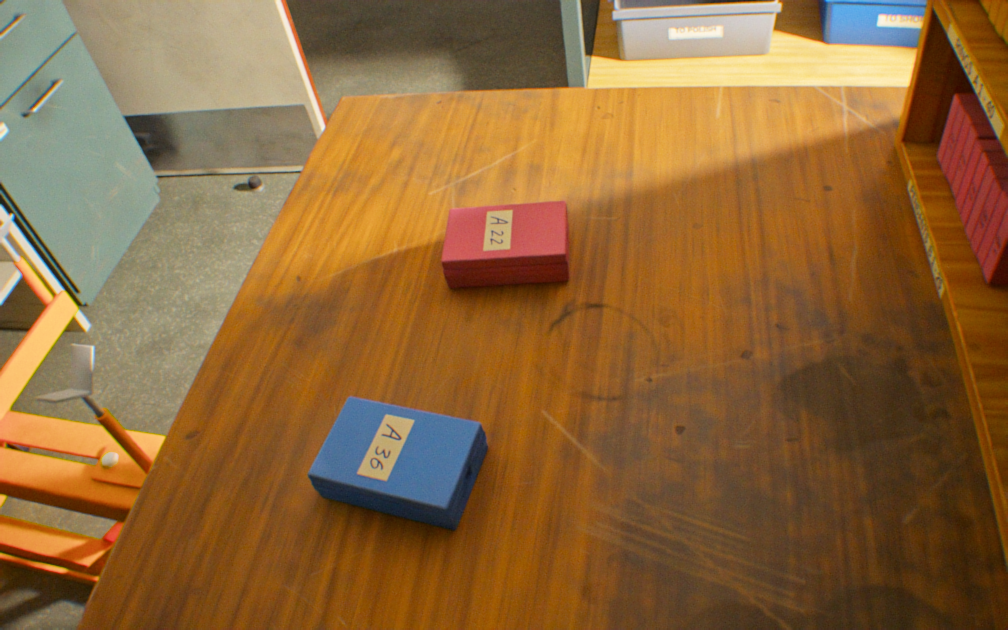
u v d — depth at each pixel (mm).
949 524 334
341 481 370
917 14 1754
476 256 464
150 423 1610
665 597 334
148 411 1634
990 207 399
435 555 363
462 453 372
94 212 1880
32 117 1659
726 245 475
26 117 1641
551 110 601
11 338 1862
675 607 330
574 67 1762
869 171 504
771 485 362
